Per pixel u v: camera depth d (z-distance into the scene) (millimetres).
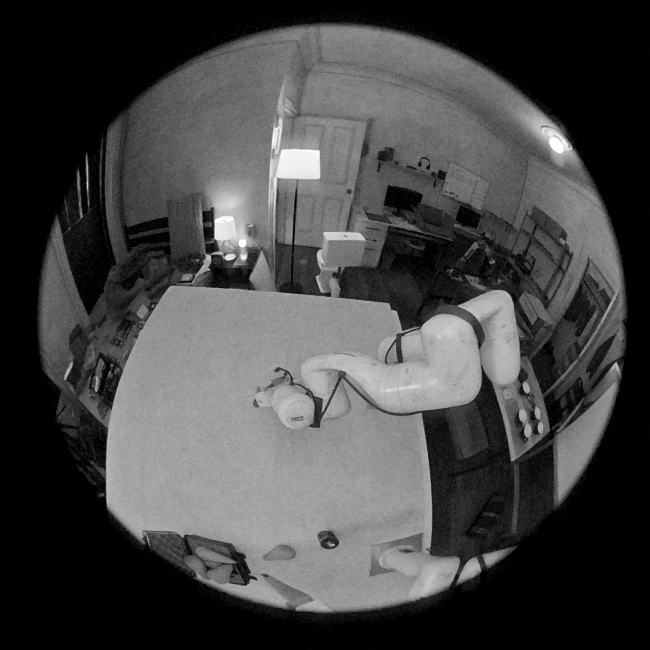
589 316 1193
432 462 1300
